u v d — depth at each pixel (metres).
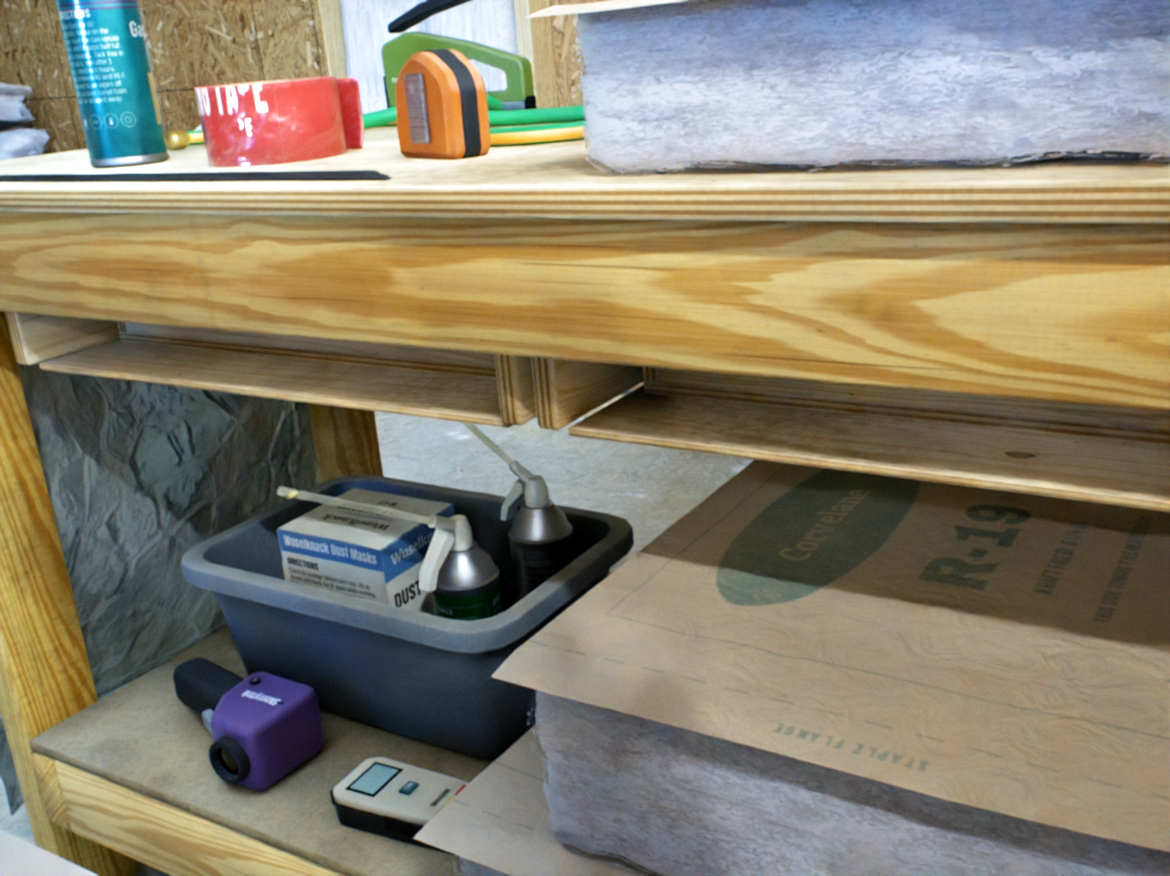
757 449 0.721
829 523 0.976
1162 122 0.508
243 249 0.832
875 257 0.590
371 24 2.858
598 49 0.633
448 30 2.743
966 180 0.537
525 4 2.597
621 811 0.813
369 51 2.881
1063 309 0.551
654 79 0.627
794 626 0.816
